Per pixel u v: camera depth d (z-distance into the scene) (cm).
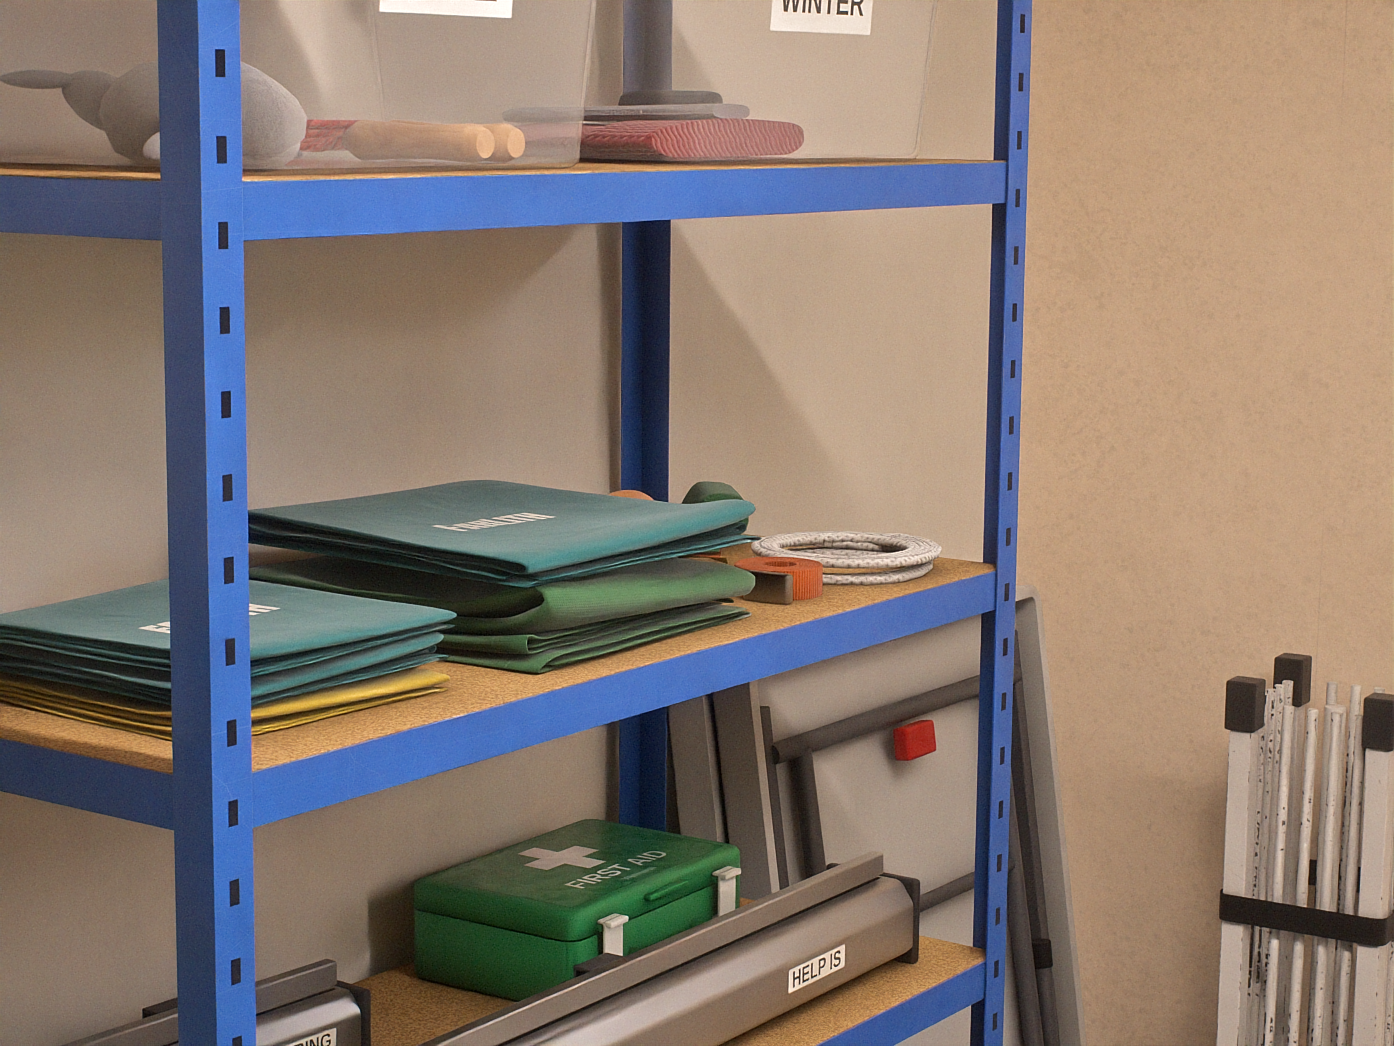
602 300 263.6
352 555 205.2
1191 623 317.1
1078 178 318.6
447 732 182.3
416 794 248.1
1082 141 317.7
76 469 211.0
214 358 160.9
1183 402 314.3
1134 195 314.7
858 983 241.0
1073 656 326.7
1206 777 318.4
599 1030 207.5
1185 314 312.8
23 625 184.2
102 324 211.7
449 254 244.5
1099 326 319.3
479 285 248.3
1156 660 320.3
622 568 220.9
